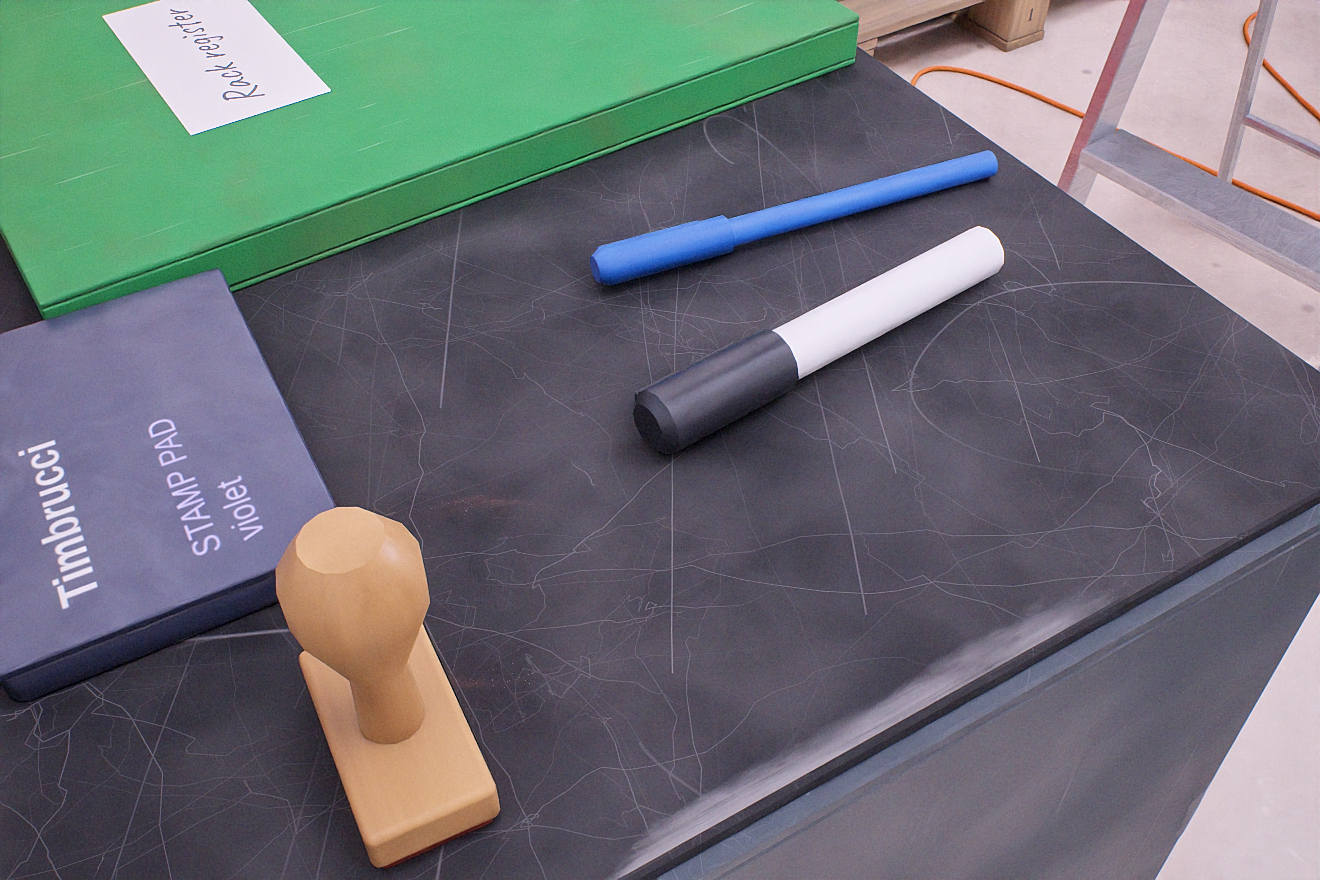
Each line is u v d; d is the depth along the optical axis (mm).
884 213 425
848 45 486
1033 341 379
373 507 335
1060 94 2382
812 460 346
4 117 435
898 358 375
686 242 397
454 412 360
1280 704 1452
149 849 268
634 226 421
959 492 337
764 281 400
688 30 473
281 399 343
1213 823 1350
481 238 417
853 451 348
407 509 335
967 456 346
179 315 368
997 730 308
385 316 390
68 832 271
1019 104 2358
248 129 428
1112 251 410
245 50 465
